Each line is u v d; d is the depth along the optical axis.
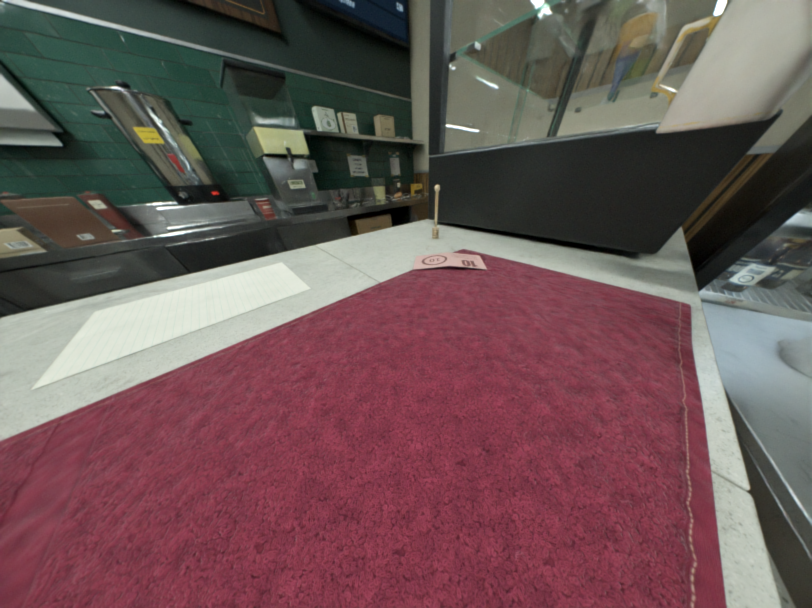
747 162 0.833
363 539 0.078
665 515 0.080
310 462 0.100
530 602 0.065
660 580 0.067
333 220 1.300
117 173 0.979
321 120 1.312
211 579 0.071
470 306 0.211
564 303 0.208
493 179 0.399
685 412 0.113
